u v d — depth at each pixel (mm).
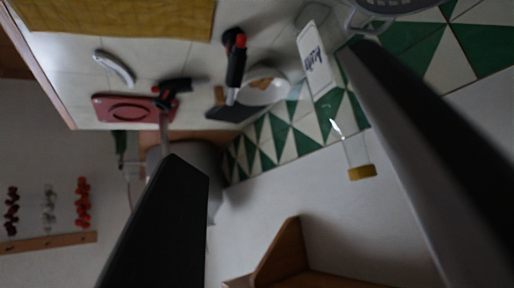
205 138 909
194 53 414
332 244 500
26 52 321
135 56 390
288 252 551
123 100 504
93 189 1402
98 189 1417
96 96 472
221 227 1170
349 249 457
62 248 1223
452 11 277
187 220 70
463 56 271
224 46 391
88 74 408
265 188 763
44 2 253
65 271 1194
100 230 1349
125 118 592
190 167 82
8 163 1218
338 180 485
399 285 359
